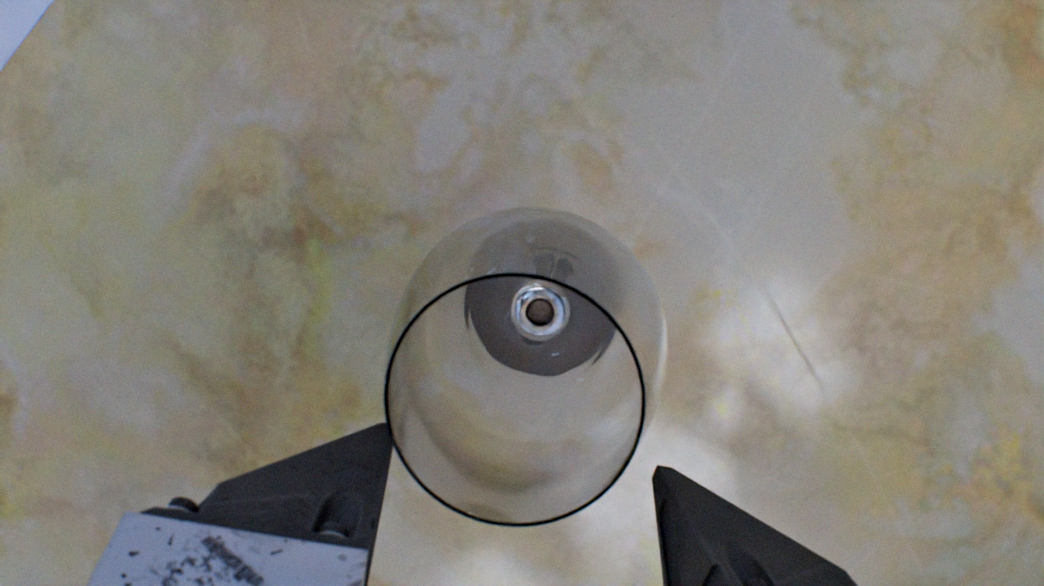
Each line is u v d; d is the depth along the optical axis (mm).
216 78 386
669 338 392
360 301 398
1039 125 368
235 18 381
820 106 373
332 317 400
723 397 395
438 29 377
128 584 116
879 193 377
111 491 421
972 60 366
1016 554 399
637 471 403
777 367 392
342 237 394
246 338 404
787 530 403
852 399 392
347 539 137
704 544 163
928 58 367
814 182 378
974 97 368
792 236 382
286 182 391
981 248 378
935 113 370
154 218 397
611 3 371
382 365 402
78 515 424
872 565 404
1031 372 385
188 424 412
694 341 392
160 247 399
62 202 399
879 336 387
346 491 156
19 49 389
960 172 373
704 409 397
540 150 383
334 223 393
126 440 416
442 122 383
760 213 381
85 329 408
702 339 392
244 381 407
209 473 416
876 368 389
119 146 393
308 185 391
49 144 395
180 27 383
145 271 402
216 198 394
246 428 411
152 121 390
